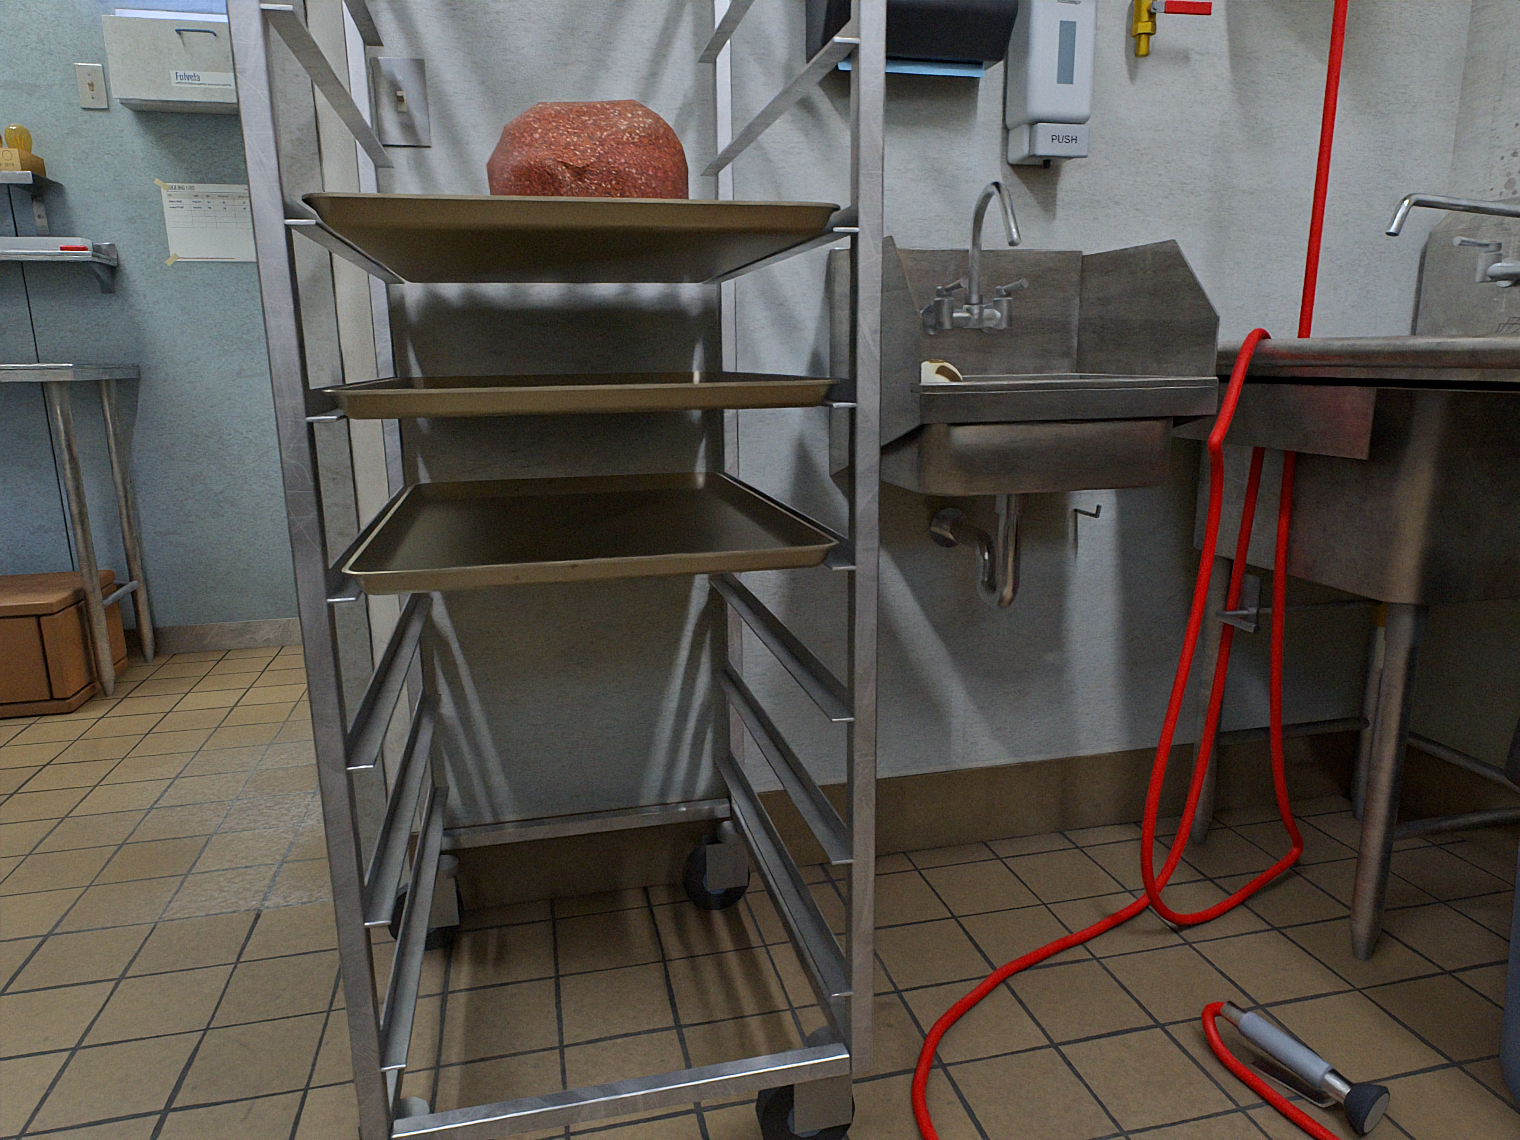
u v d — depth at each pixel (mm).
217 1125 1203
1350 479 1400
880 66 857
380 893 967
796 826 1771
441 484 1471
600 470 1568
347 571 858
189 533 3101
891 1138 1168
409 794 1186
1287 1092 1231
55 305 2890
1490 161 1729
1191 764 1941
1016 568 1498
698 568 928
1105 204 1667
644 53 1455
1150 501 1807
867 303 898
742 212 866
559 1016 1393
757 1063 1057
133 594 3006
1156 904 1509
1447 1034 1330
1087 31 1504
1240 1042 1321
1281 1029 1345
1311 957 1502
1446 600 1342
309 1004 1427
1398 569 1339
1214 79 1664
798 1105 1115
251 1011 1413
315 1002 1431
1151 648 1874
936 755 1816
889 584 1723
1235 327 1771
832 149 1545
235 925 1629
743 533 1151
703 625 1661
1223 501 1659
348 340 1445
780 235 898
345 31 1307
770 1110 1115
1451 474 1300
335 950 1556
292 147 1367
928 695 1786
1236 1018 1279
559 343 1513
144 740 2436
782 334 1588
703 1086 1033
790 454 1633
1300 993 1419
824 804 1112
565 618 1605
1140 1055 1299
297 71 1350
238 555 3147
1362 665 1997
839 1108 1129
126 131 2841
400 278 1443
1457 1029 1340
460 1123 981
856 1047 1067
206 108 2818
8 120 2772
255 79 753
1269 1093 1209
